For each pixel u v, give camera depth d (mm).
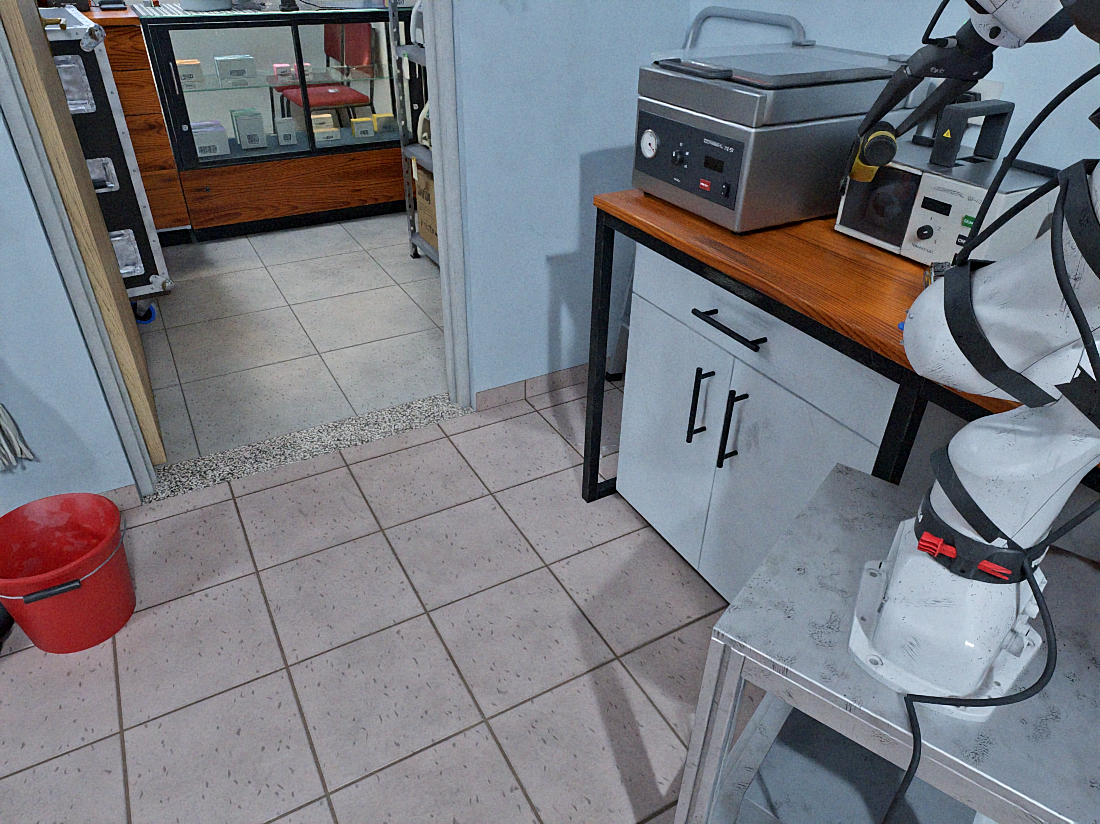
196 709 1406
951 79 997
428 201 3077
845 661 777
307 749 1341
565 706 1424
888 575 836
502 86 1834
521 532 1838
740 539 1477
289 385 2409
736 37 1866
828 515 972
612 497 1954
